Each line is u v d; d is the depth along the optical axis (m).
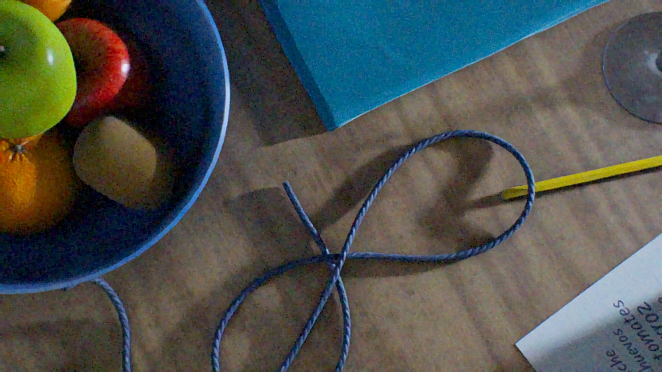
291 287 0.597
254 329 0.589
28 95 0.482
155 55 0.610
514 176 0.625
